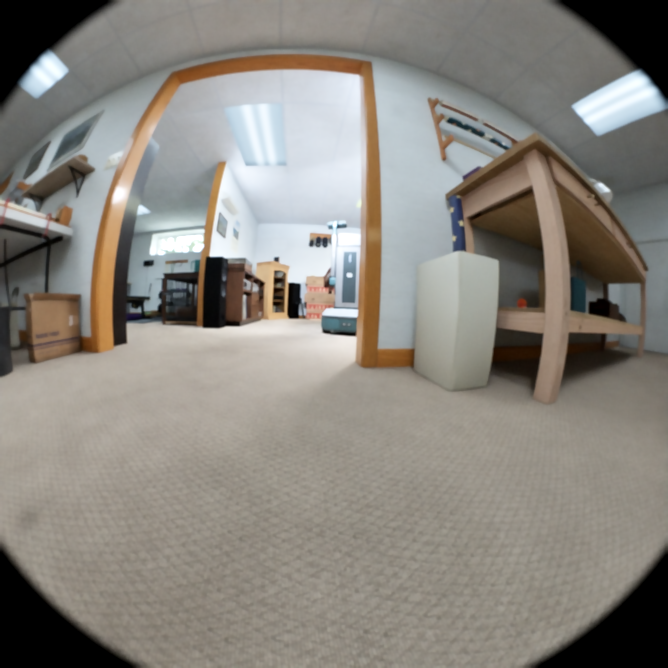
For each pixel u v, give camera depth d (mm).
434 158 947
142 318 3360
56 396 291
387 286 969
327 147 2189
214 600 71
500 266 1050
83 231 706
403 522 196
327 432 429
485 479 248
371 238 928
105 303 832
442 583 98
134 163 775
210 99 1159
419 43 606
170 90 696
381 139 901
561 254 427
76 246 706
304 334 2131
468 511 193
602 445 205
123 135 660
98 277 758
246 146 2054
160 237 4730
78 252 714
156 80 603
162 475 224
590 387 509
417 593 93
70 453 165
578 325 502
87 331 771
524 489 199
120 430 292
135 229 4048
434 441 383
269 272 4297
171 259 4639
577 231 617
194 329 2129
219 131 1678
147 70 510
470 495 222
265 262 4326
